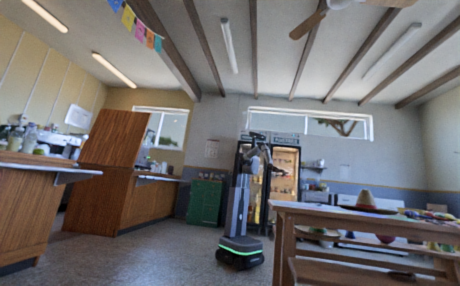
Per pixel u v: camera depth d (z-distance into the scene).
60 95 4.118
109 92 5.318
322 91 4.397
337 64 3.436
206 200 3.975
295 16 2.585
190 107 5.011
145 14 2.545
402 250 1.845
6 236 1.476
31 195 1.608
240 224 2.423
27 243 1.614
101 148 2.935
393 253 3.477
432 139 4.104
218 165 4.587
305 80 4.044
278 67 3.717
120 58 3.978
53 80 3.964
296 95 4.719
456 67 3.204
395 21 2.502
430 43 2.719
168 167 4.473
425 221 1.313
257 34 2.966
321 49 3.124
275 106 4.836
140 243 2.530
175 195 4.401
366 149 4.411
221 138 4.743
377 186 4.201
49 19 3.020
